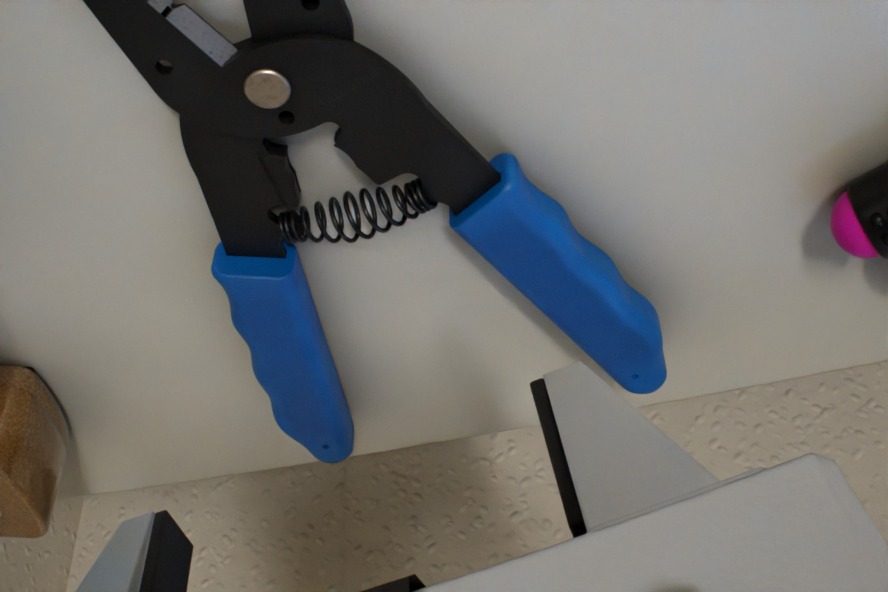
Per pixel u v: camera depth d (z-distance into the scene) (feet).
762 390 1.463
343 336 0.802
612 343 0.733
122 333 0.793
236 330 0.792
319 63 0.557
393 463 1.573
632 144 0.644
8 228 0.690
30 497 0.793
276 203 0.652
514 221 0.636
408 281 0.749
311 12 0.540
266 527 1.564
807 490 0.208
